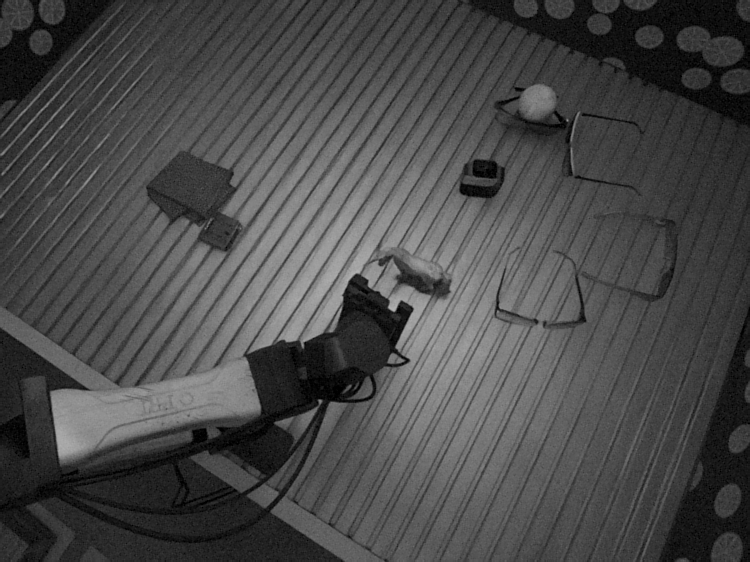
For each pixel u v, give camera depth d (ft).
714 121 3.020
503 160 2.958
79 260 2.808
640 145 2.974
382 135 3.027
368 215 2.861
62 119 3.114
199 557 4.712
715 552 1.988
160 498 4.884
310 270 2.762
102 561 4.710
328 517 2.367
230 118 3.092
